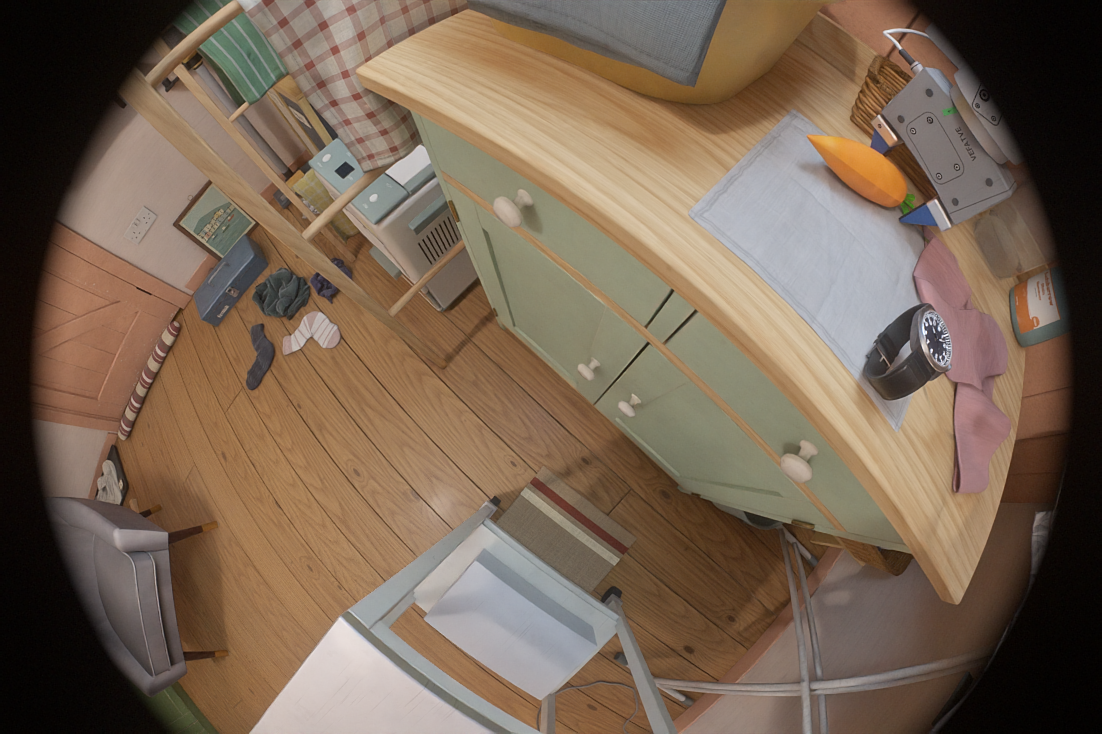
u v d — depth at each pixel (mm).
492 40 248
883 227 207
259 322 1133
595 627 745
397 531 997
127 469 1006
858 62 228
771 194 209
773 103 233
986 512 159
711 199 206
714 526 994
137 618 478
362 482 1025
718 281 196
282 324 1129
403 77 238
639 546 988
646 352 425
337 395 1077
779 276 196
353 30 208
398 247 713
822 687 422
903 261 202
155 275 927
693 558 977
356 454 1042
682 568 972
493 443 1049
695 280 196
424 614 946
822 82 249
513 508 1006
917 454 174
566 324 610
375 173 404
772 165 214
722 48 157
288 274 1109
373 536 992
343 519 1001
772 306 193
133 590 500
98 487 910
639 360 463
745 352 207
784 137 222
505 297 762
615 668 909
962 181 120
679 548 984
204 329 1135
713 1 99
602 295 393
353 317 1128
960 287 184
